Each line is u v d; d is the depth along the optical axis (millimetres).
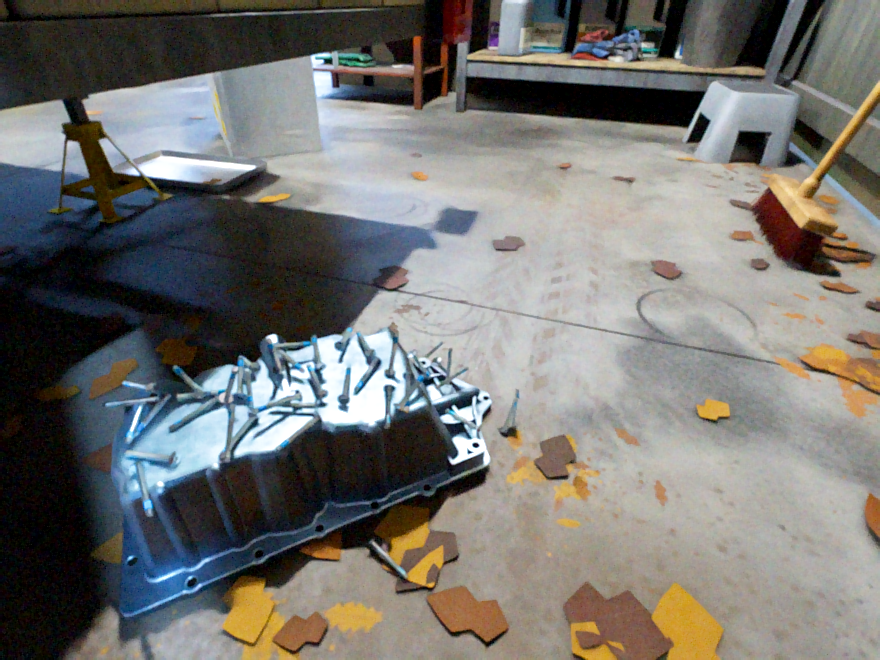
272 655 405
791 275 985
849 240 1136
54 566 464
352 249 1051
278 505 463
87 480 546
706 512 525
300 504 472
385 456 491
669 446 602
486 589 453
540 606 441
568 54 2263
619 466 575
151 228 1126
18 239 1065
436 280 943
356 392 501
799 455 594
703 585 460
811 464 582
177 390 499
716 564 477
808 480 563
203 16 449
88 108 2238
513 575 464
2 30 306
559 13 2409
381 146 1766
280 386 505
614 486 551
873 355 765
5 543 483
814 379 714
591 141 1881
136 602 427
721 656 410
